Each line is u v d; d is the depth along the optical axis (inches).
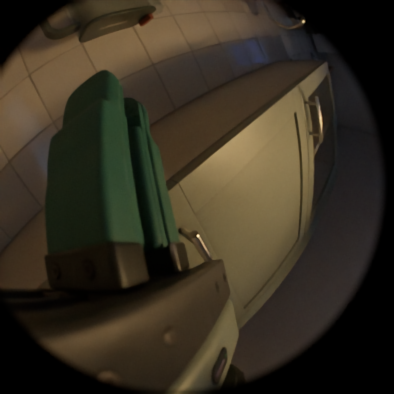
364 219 35.69
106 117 2.06
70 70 13.68
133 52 16.40
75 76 14.20
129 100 3.42
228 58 23.10
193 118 16.01
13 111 11.61
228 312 2.58
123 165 2.10
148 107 19.37
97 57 14.65
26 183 14.28
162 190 2.91
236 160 10.97
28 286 7.19
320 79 18.15
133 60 16.74
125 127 2.52
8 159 12.58
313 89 16.58
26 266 8.93
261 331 31.71
